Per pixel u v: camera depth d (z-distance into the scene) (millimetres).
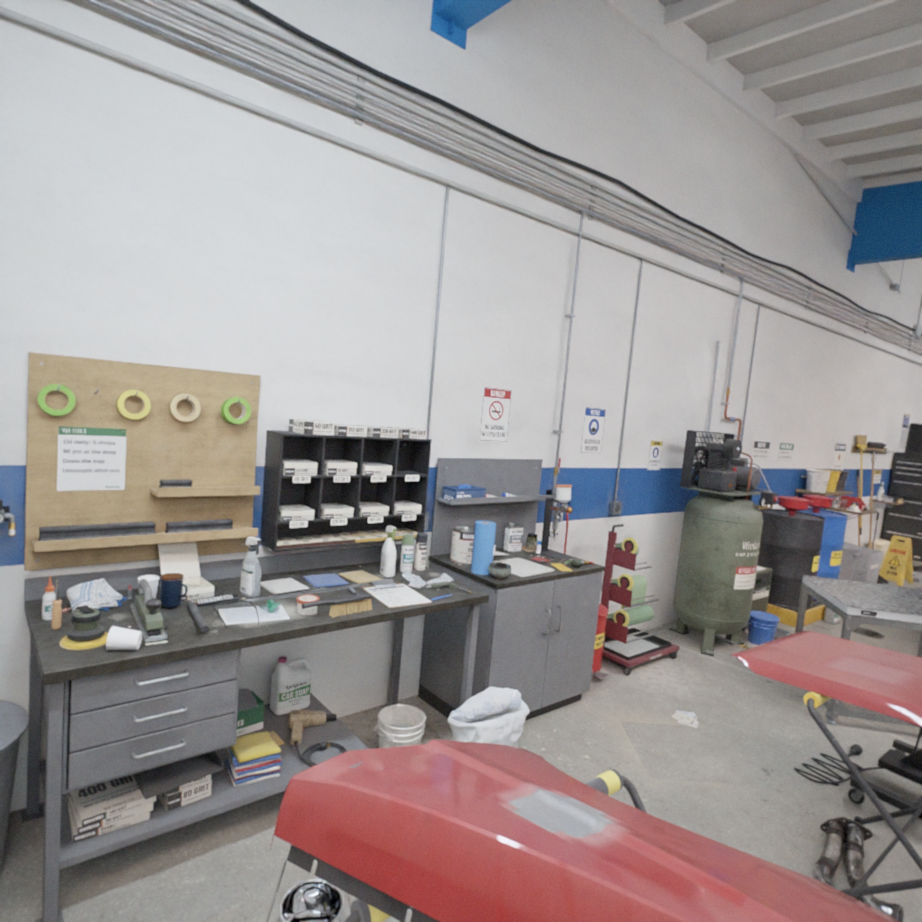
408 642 3709
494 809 1209
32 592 2426
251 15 2691
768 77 5011
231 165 2719
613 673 4388
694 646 5067
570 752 3313
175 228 2610
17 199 2263
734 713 3938
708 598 4895
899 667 2524
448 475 3697
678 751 3421
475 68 3477
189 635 2228
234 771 2472
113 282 2491
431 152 3365
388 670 3640
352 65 3014
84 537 2451
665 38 4438
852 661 2567
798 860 2632
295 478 2905
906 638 5769
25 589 2410
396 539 3328
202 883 2232
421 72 3261
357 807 1196
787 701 4184
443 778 1332
